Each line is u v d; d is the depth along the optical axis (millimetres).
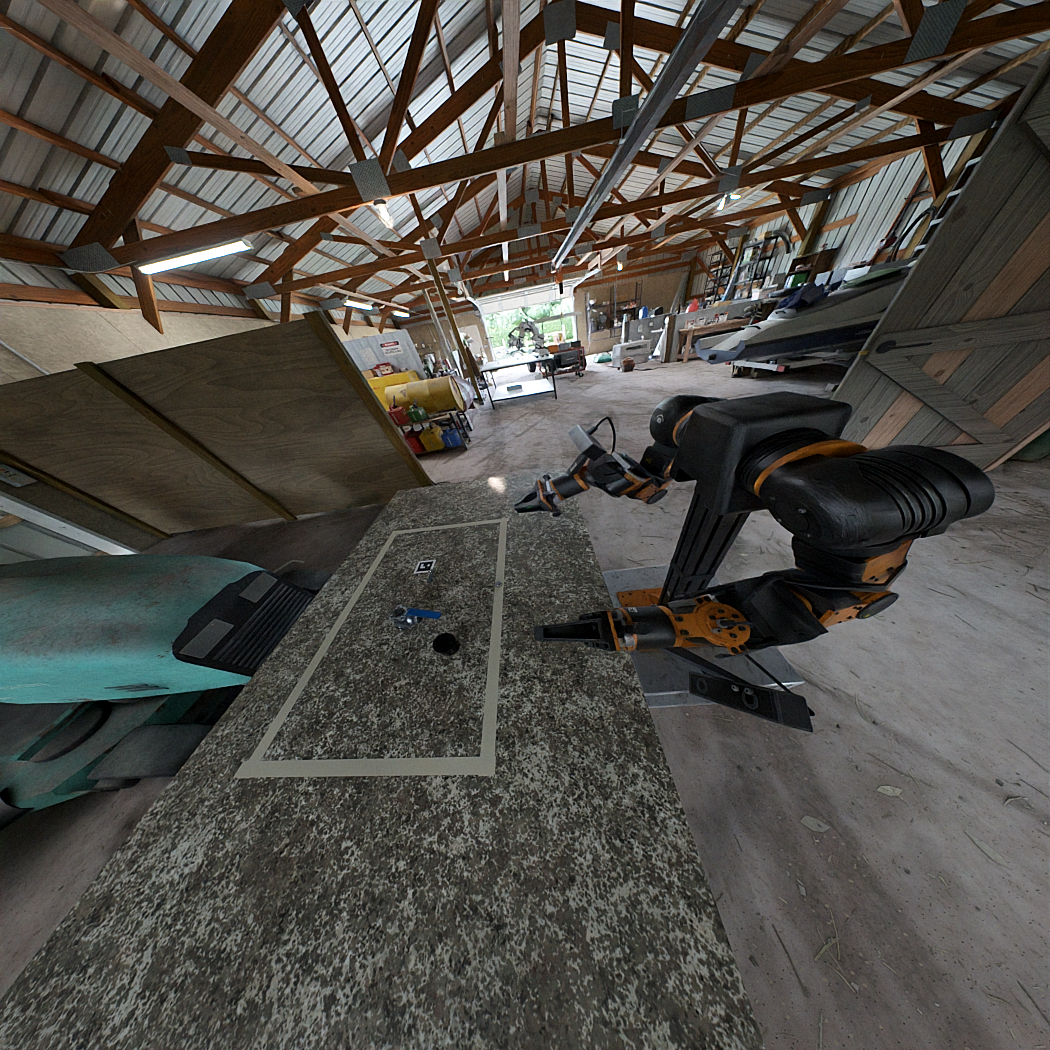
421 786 416
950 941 557
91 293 2859
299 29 2199
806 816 715
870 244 4987
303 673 607
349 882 350
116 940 342
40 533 2346
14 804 910
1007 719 802
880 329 1235
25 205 2310
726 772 805
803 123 4045
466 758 435
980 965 534
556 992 271
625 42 1994
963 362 1283
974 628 1006
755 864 669
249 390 1802
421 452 3711
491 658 566
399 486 2469
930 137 3660
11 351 2253
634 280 9815
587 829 354
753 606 316
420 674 562
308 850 379
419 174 2410
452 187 5162
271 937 325
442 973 289
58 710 994
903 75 3327
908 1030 499
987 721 805
